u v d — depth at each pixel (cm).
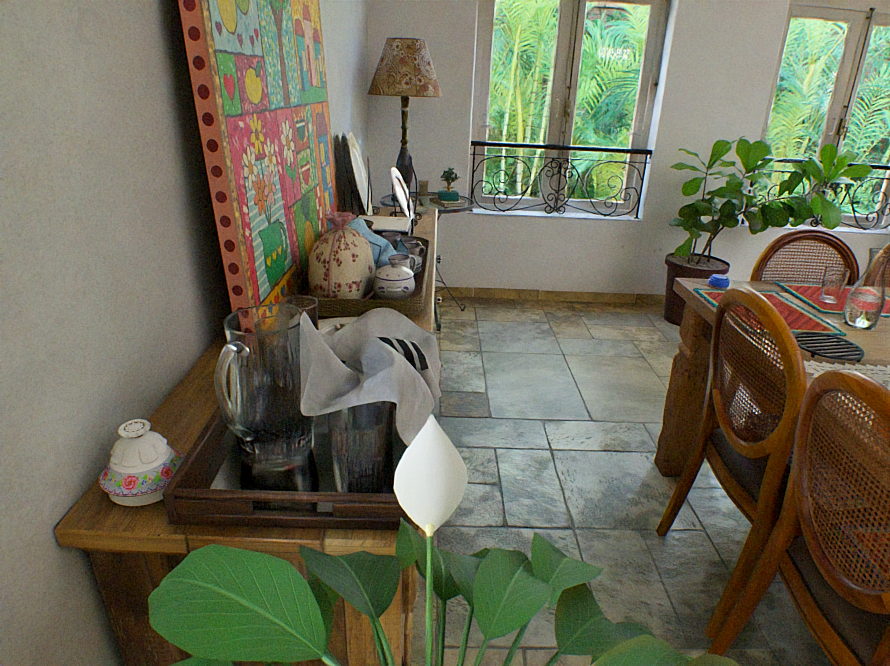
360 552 51.1
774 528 133.3
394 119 359.9
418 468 33.0
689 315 203.9
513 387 288.9
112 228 79.7
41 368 65.6
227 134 98.0
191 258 106.8
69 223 69.9
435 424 32.6
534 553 49.1
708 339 193.0
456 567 47.8
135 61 83.3
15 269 60.7
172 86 95.6
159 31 89.9
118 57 78.7
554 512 204.9
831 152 331.9
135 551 70.5
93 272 75.5
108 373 80.0
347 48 271.0
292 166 140.3
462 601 167.5
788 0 332.4
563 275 402.6
